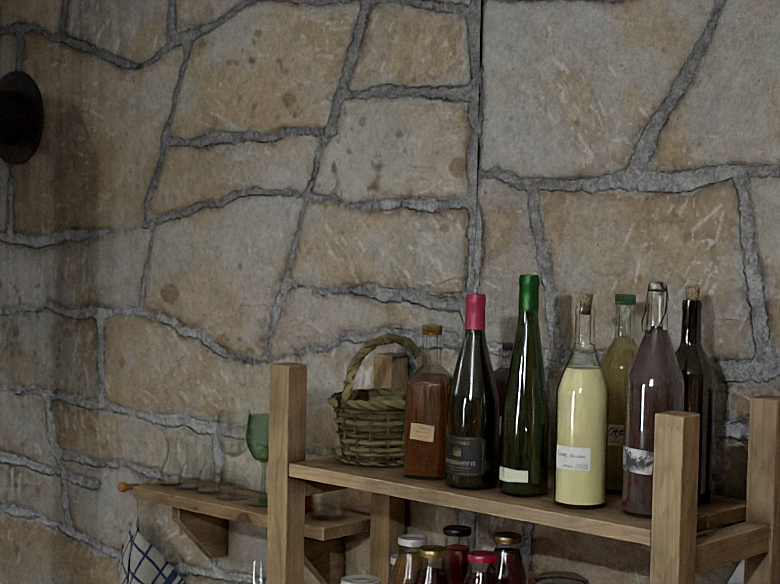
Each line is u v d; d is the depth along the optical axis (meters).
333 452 3.024
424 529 2.877
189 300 3.275
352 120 2.956
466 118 2.778
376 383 2.863
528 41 2.684
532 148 2.687
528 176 2.697
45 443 3.621
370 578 2.692
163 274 3.326
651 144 2.532
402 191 2.884
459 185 2.795
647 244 2.543
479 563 2.464
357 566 2.990
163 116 3.310
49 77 3.557
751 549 2.318
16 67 3.638
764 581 2.364
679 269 2.505
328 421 3.025
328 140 3.001
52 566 3.618
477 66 2.758
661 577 2.183
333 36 2.981
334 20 2.979
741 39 2.420
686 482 2.167
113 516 3.466
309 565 2.944
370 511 2.963
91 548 3.523
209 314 3.237
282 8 3.070
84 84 3.477
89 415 3.511
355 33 2.944
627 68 2.556
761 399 2.356
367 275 2.946
